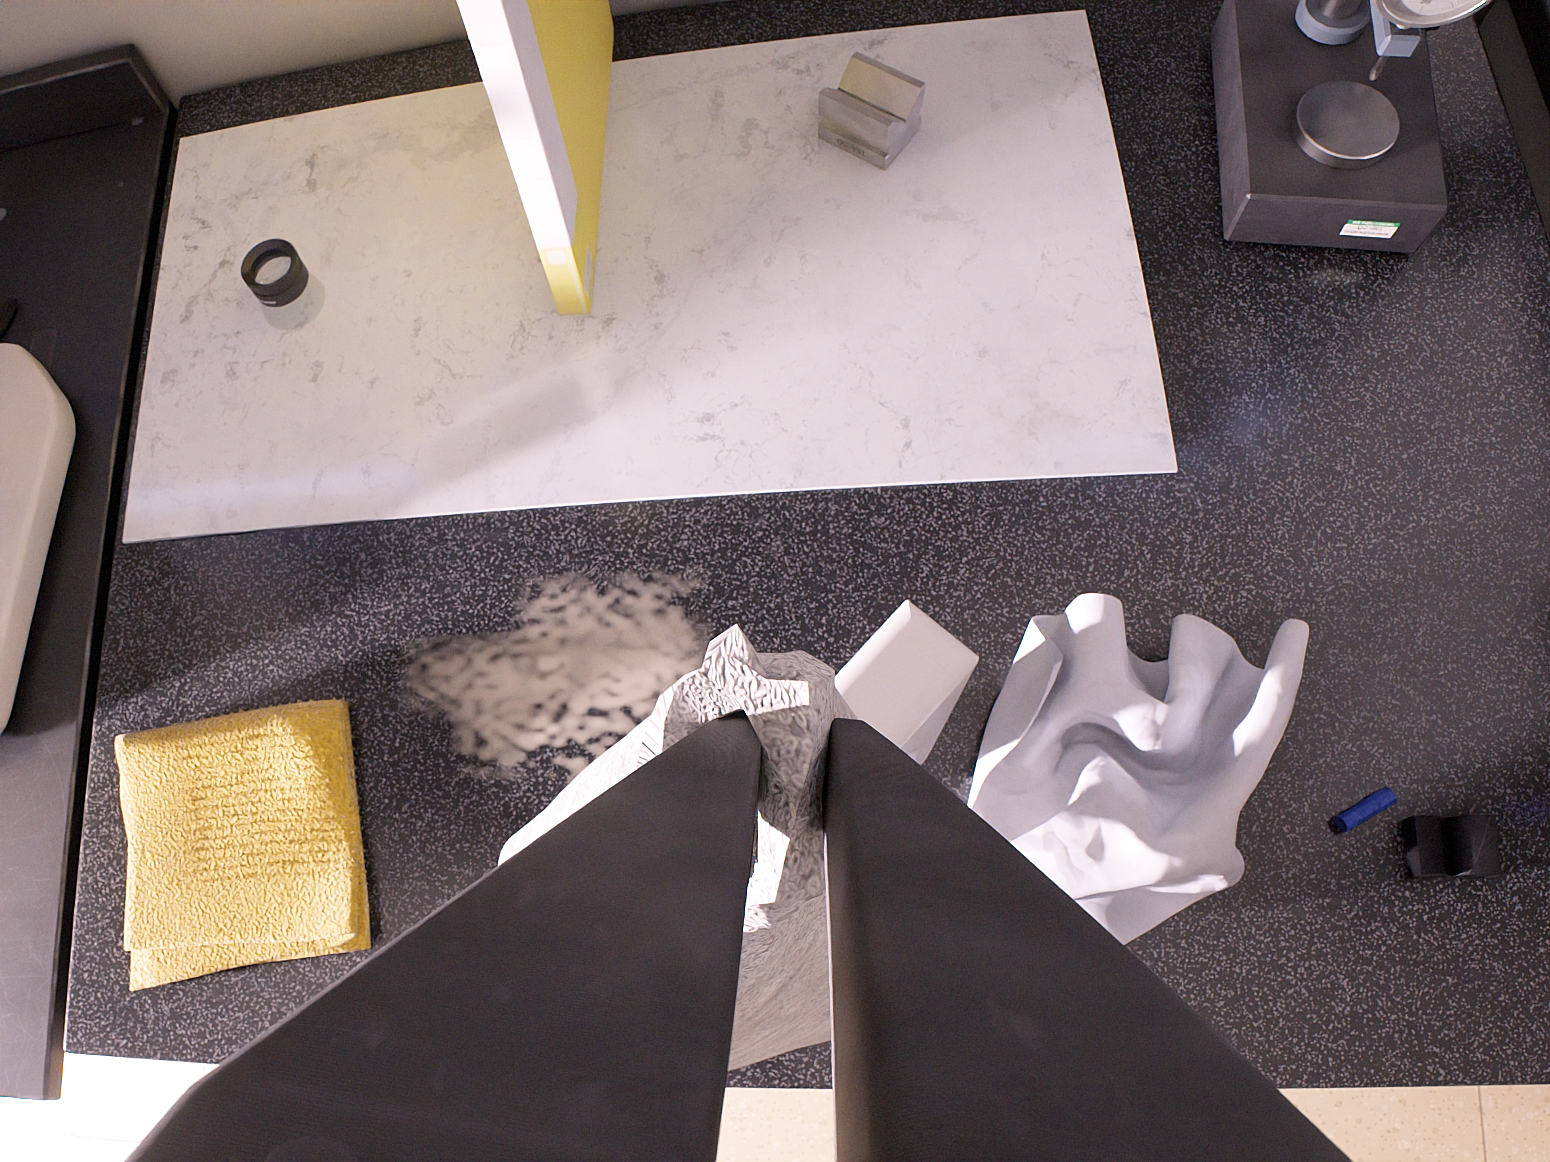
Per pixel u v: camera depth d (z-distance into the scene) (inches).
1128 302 24.81
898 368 25.89
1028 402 24.91
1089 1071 2.52
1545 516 21.48
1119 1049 2.62
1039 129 26.35
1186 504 23.61
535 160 23.02
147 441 30.84
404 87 31.76
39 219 34.26
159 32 31.87
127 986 27.42
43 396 30.57
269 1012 26.35
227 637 28.90
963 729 23.84
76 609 30.31
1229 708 22.37
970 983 2.95
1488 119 23.58
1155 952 21.83
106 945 27.81
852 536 25.42
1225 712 22.39
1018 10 27.40
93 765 29.06
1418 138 22.24
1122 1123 2.32
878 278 26.53
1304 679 22.17
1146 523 23.76
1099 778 21.08
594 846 3.88
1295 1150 2.20
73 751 29.32
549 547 27.23
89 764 29.13
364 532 28.59
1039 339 25.17
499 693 26.69
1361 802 21.11
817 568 25.46
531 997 2.85
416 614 27.71
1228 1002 21.23
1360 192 22.34
